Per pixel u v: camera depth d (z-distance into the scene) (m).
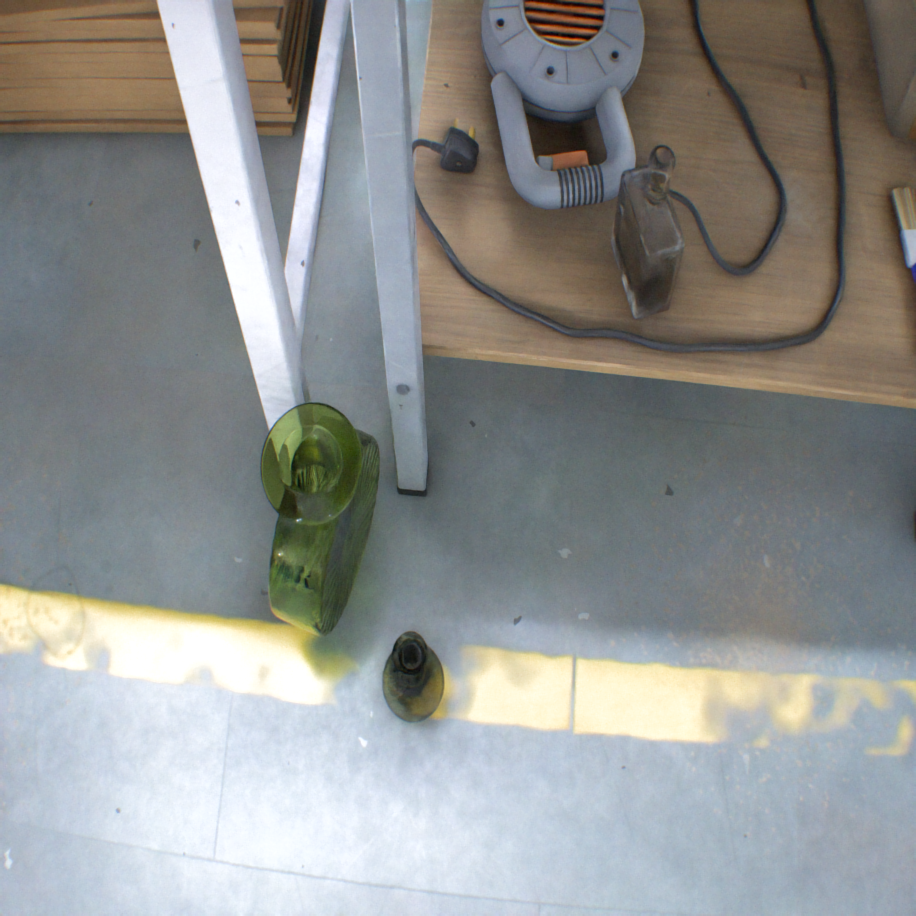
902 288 1.130
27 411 1.315
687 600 1.245
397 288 0.963
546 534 1.270
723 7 1.250
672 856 1.152
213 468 1.293
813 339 1.105
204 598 1.242
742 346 1.097
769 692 1.210
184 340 1.347
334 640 1.228
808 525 1.274
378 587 1.248
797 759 1.185
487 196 1.159
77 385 1.327
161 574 1.250
